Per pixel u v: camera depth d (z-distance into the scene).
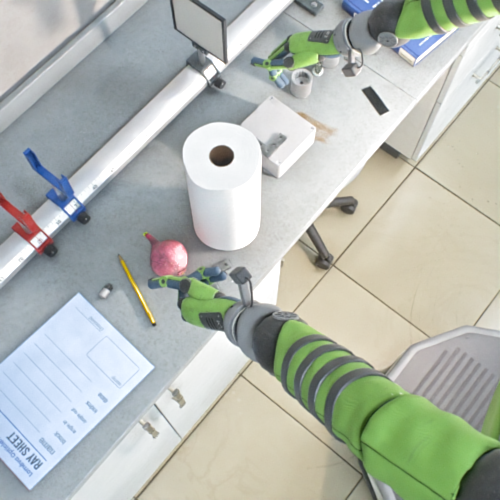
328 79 1.588
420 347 1.963
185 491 2.064
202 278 1.088
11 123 1.535
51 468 1.270
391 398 0.665
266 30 1.635
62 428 1.296
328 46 1.240
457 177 2.451
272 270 1.568
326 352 0.772
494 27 1.943
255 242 1.441
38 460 1.275
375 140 1.532
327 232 2.370
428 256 2.342
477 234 2.373
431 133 2.243
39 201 1.469
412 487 0.607
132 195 1.477
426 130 2.191
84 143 1.521
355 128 1.542
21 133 1.528
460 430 0.611
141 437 1.552
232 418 2.143
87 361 1.342
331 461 2.100
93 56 1.603
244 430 2.130
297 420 2.143
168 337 1.367
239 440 2.119
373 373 0.715
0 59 1.426
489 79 2.603
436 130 2.292
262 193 1.482
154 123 1.494
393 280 2.310
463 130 2.520
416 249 2.351
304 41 1.257
